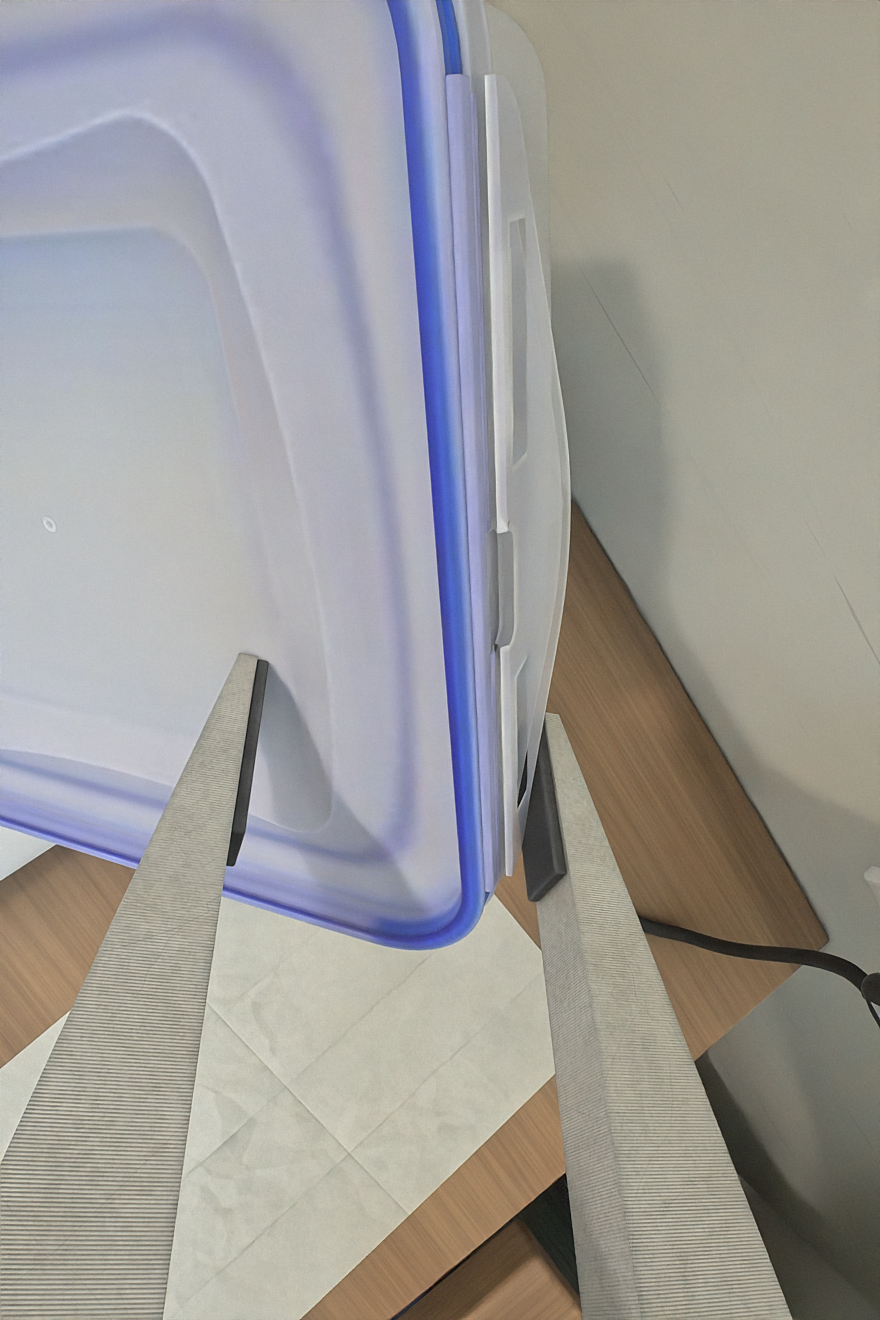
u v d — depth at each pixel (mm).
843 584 247
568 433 335
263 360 91
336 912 150
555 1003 117
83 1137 78
